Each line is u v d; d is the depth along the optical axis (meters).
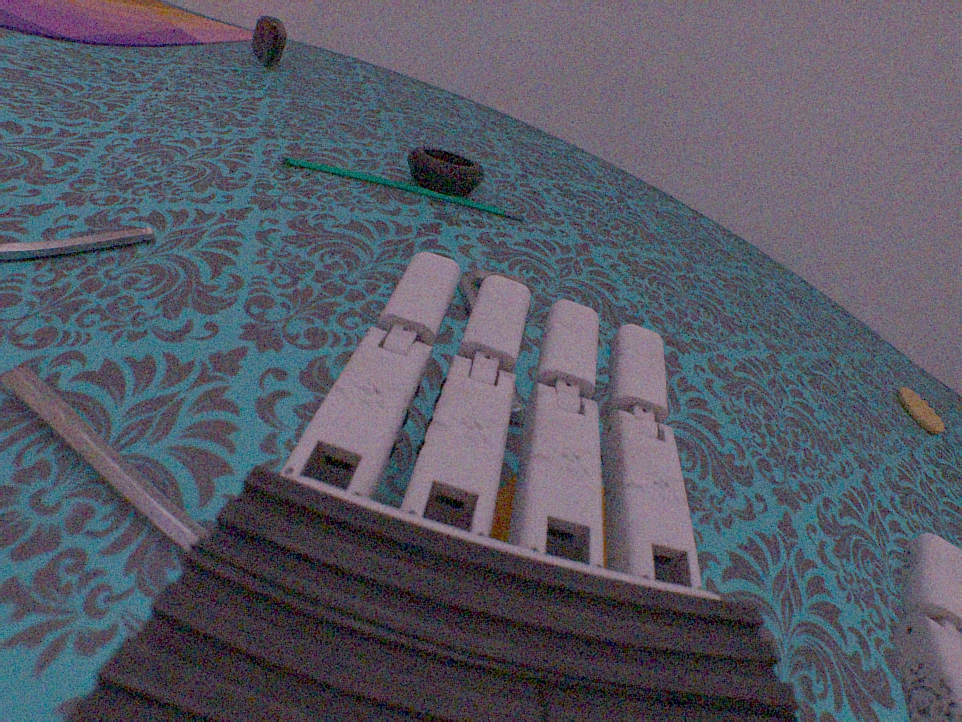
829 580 0.171
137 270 0.171
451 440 0.091
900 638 0.086
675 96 0.449
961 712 0.067
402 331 0.117
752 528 0.181
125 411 0.128
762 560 0.170
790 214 0.458
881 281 0.443
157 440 0.126
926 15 0.326
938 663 0.074
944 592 0.088
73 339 0.137
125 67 0.339
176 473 0.122
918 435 0.316
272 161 0.274
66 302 0.146
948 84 0.339
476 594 0.052
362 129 0.357
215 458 0.131
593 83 0.475
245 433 0.141
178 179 0.229
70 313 0.144
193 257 0.189
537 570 0.059
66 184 0.195
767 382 0.275
